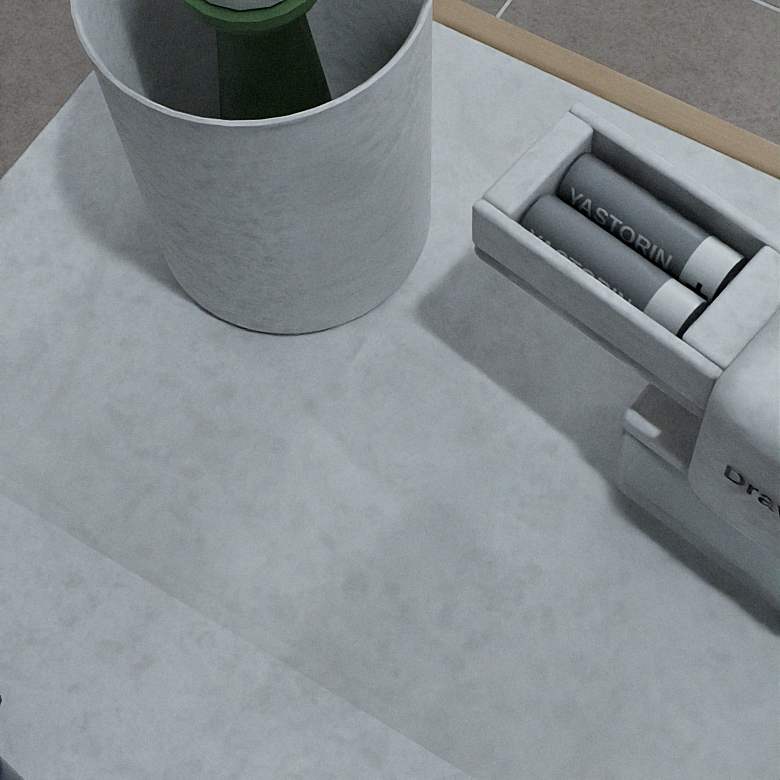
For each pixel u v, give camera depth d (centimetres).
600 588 44.4
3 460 46.9
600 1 167.9
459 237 49.7
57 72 166.5
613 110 51.6
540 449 46.4
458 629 44.1
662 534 45.1
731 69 163.3
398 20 45.7
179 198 42.6
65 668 44.0
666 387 39.7
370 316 48.6
